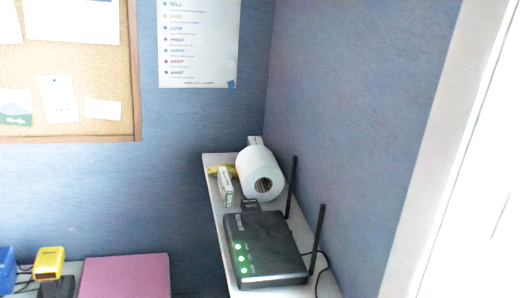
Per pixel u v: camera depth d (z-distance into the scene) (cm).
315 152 93.7
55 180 132.7
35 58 114.3
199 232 152.7
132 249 150.4
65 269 140.3
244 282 78.3
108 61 118.3
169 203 144.6
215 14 119.0
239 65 127.2
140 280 137.0
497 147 45.0
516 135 42.6
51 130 124.1
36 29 110.8
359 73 72.8
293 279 80.4
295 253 85.1
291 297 79.7
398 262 59.8
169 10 116.2
